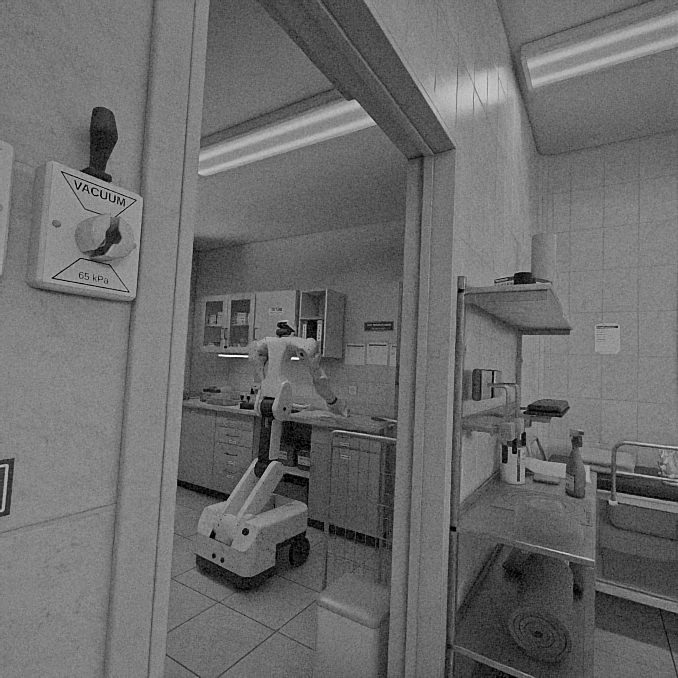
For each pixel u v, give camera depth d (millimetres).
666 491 2089
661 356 2672
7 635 332
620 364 2785
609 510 2720
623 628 2229
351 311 3945
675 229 2680
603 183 2914
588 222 2945
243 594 2381
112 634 393
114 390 403
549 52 2029
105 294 375
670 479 2045
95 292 367
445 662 1288
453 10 1302
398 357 3078
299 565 2728
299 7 813
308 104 2094
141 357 414
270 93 2078
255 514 2606
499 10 1881
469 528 1285
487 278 1739
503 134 1986
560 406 1662
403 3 975
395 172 2856
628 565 2402
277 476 2765
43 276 330
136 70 419
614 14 1865
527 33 2001
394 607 1299
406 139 1264
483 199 1665
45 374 353
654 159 2766
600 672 1888
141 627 417
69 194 346
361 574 2673
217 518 2575
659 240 2720
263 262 4600
